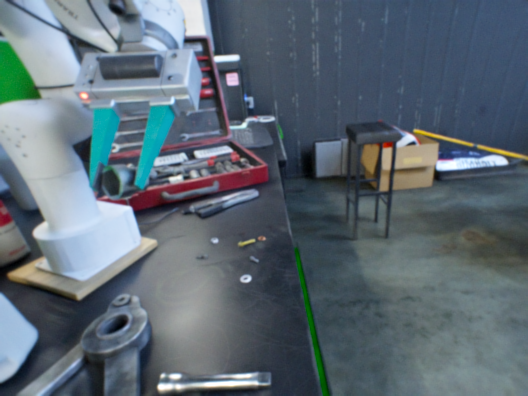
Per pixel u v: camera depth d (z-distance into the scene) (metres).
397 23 2.764
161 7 0.424
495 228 2.187
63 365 0.398
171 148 1.197
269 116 2.538
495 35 2.882
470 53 2.923
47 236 0.542
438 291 1.669
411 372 1.269
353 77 2.921
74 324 0.475
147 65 0.374
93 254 0.564
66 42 0.561
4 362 0.397
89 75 0.388
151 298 0.514
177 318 0.471
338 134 3.134
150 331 0.444
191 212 0.795
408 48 2.857
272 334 0.432
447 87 3.036
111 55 0.403
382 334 1.443
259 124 2.271
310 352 0.403
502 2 2.788
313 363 0.388
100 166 0.349
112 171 0.351
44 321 0.488
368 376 1.264
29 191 0.844
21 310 0.515
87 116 0.579
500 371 1.264
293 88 2.912
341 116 3.063
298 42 2.758
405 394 1.192
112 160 1.095
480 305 1.565
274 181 0.954
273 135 1.935
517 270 1.784
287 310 0.470
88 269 0.566
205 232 0.698
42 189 0.516
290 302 0.485
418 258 1.936
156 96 0.387
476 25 2.831
